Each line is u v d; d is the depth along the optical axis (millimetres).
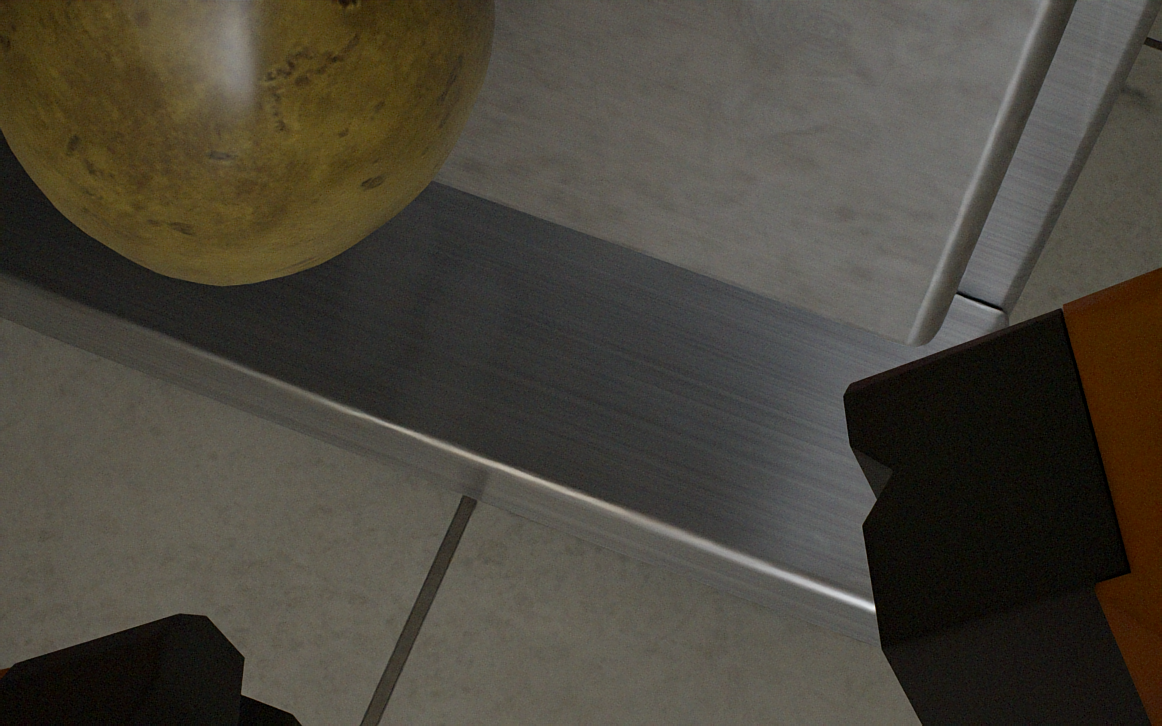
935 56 321
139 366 486
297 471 501
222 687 102
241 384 476
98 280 481
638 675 484
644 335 490
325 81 278
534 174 377
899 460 87
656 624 492
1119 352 86
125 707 96
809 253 368
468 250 496
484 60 307
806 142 346
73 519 488
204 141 279
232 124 277
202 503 494
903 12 316
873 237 359
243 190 286
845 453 480
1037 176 467
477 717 475
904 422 88
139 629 101
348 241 320
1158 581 77
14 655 469
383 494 501
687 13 332
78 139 284
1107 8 421
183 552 487
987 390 88
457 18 293
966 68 321
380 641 482
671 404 481
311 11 272
